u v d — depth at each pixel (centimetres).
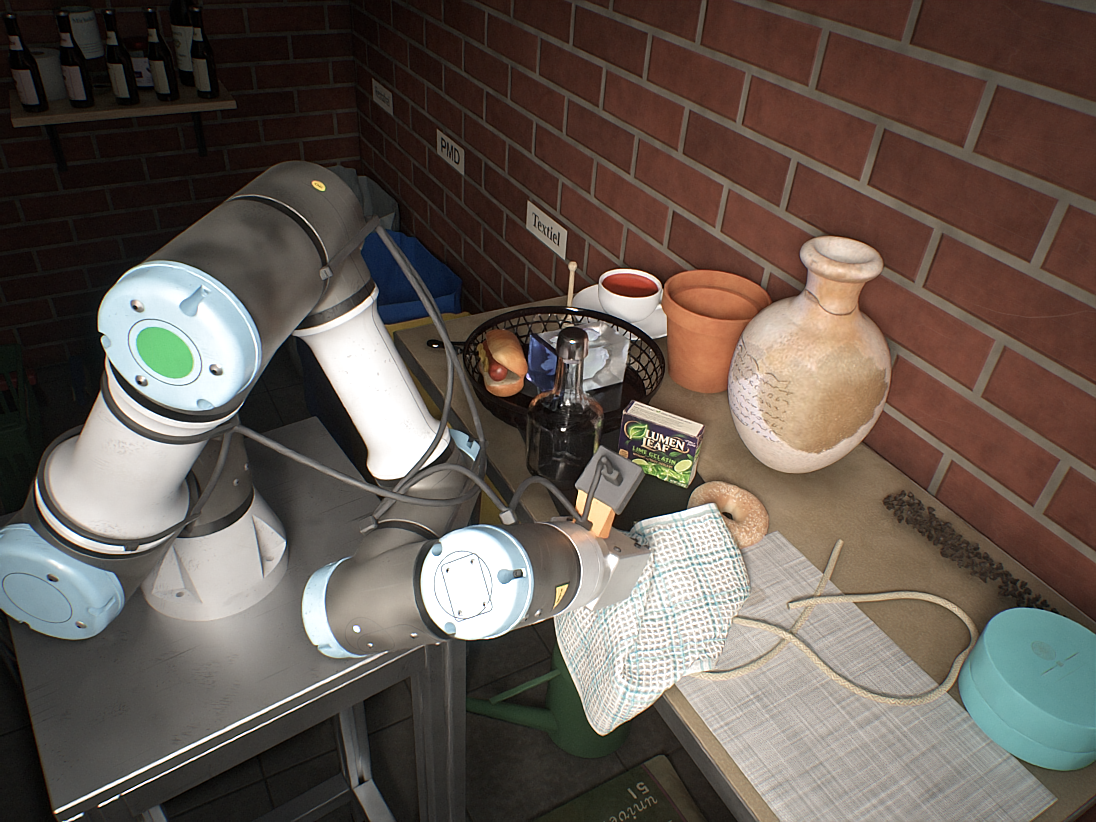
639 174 127.9
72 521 48.0
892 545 84.5
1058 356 76.4
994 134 76.5
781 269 105.8
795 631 73.4
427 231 217.9
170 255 38.1
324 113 241.8
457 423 97.0
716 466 92.8
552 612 50.1
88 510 47.9
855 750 64.8
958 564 81.8
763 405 84.0
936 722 67.4
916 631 75.4
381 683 70.0
